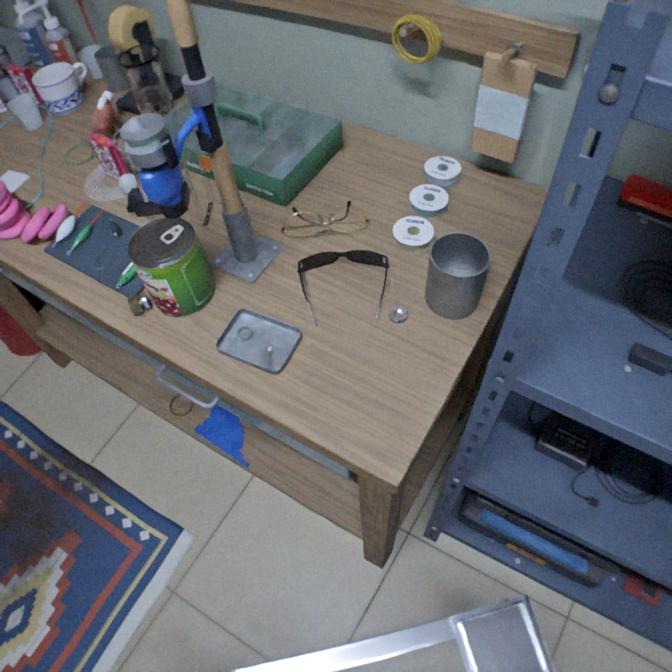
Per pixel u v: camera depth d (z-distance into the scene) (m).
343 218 0.897
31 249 0.915
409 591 1.374
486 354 1.350
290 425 0.704
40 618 1.359
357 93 0.999
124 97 1.136
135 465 1.607
